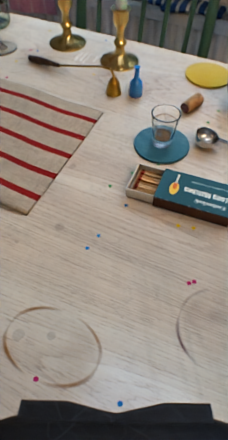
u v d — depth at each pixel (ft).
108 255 1.658
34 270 1.604
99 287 1.558
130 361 1.373
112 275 1.595
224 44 3.942
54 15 4.552
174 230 1.753
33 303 1.509
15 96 2.385
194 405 0.201
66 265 1.622
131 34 4.290
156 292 1.548
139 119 2.284
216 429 0.186
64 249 1.674
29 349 1.394
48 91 2.450
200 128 2.124
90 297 1.529
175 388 1.318
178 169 2.014
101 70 2.623
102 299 1.524
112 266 1.623
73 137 2.152
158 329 1.450
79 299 1.522
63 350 1.393
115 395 1.300
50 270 1.605
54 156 2.047
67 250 1.671
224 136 2.194
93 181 1.946
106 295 1.535
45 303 1.509
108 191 1.903
